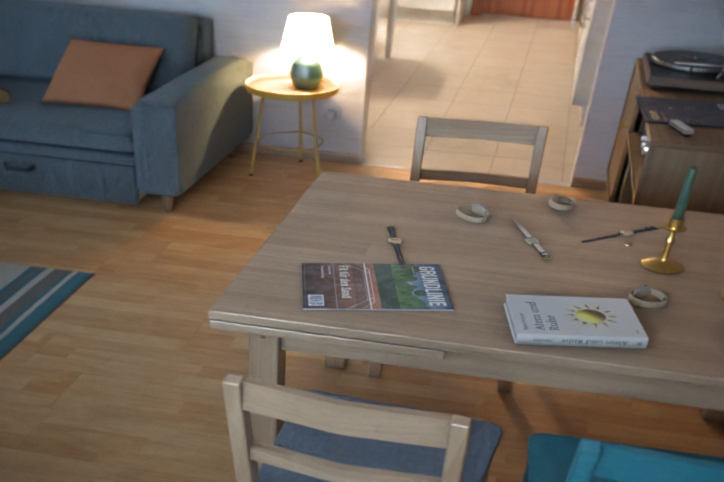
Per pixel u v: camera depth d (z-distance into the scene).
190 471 2.269
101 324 2.898
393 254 2.000
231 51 4.180
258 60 4.180
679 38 3.766
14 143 3.638
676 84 3.235
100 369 2.665
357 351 1.805
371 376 2.689
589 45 4.842
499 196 2.349
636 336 1.671
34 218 3.622
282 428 1.826
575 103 5.044
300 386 2.634
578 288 1.893
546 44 7.092
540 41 7.184
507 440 2.447
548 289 1.882
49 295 3.041
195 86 3.622
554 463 1.764
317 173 4.095
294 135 4.370
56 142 3.591
